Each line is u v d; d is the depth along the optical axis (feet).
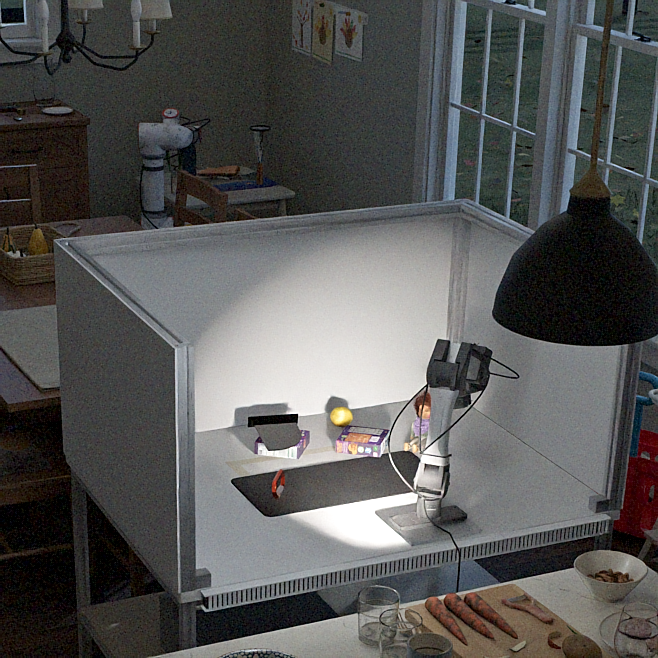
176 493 12.349
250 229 14.833
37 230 19.724
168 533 12.693
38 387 16.032
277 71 27.815
